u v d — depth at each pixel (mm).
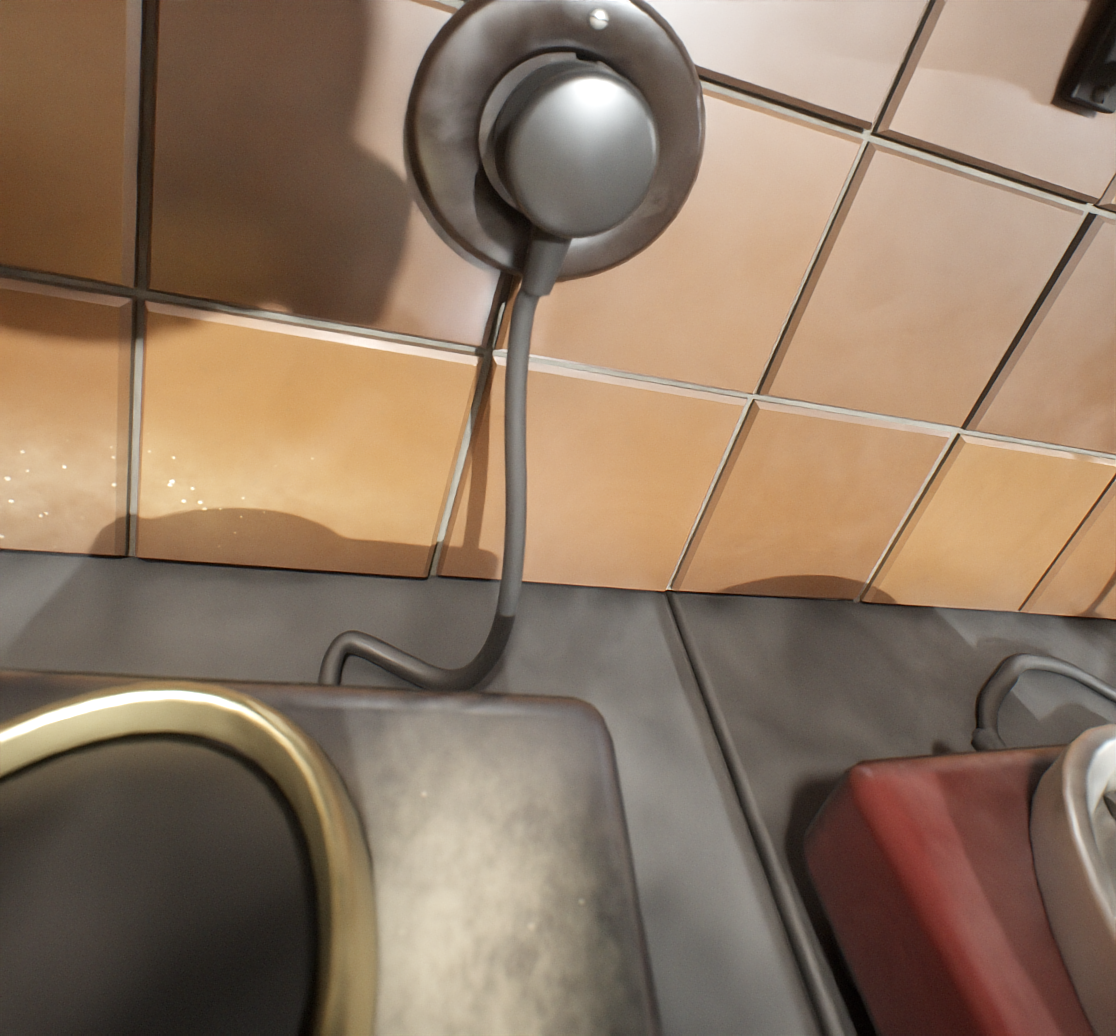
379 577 192
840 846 126
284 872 73
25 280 139
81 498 161
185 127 131
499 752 98
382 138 138
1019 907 109
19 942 62
